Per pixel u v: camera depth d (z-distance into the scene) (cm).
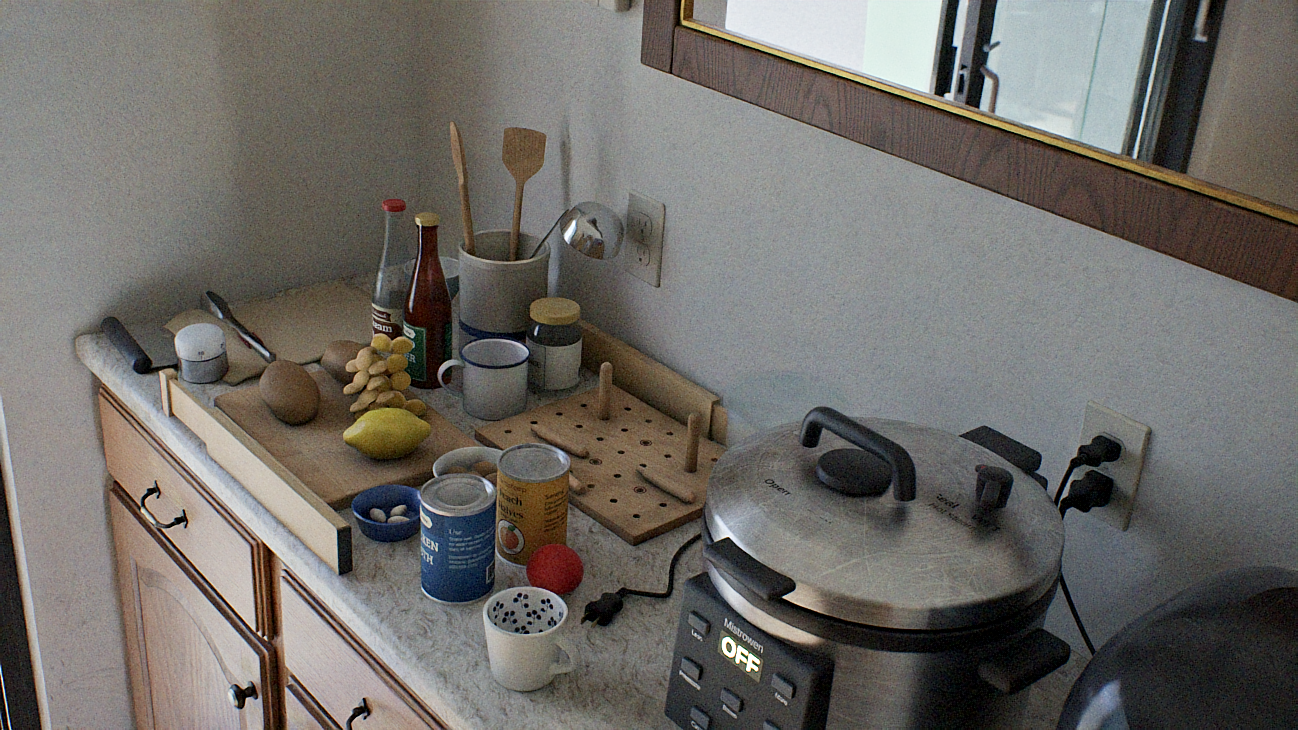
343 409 178.2
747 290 172.5
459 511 141.9
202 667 191.8
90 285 197.7
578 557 147.6
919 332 152.9
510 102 201.8
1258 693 89.7
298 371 176.0
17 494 202.2
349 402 180.0
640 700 134.4
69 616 214.9
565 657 139.5
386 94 216.6
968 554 111.4
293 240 215.6
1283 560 126.3
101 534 213.2
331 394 181.6
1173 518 134.0
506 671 133.3
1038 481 129.1
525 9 193.8
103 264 197.8
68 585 212.8
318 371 187.1
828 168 157.5
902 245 151.8
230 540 171.1
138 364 185.9
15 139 183.9
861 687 111.9
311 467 165.2
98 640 219.7
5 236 187.7
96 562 214.4
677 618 146.4
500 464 150.7
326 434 172.3
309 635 158.8
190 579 186.5
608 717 132.0
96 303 199.2
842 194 156.8
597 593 149.4
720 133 169.7
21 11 178.6
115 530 207.2
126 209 196.9
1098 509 139.7
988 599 109.3
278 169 209.6
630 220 186.1
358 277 220.4
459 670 136.7
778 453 123.8
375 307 190.1
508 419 179.4
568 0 186.1
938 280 149.2
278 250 214.6
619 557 155.7
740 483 119.7
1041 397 142.5
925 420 155.2
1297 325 120.2
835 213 158.3
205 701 194.3
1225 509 129.5
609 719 131.7
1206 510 131.1
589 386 192.1
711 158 171.9
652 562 155.2
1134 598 139.6
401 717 144.9
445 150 218.2
